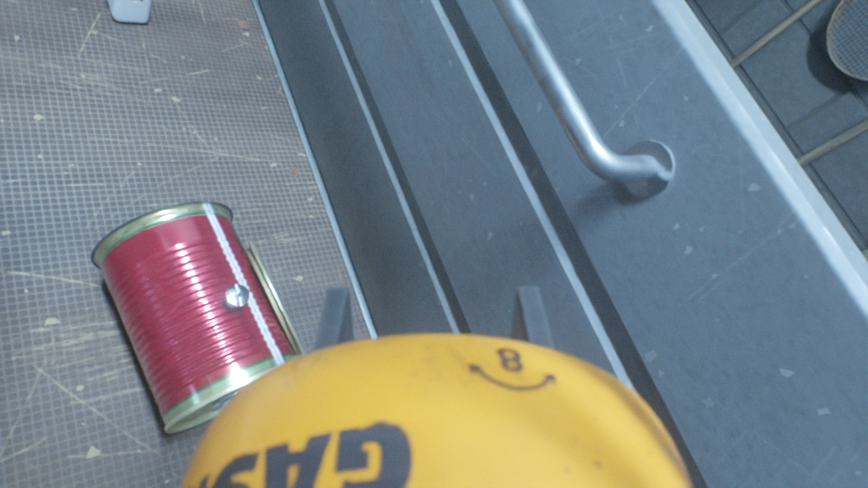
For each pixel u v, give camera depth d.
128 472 0.329
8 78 0.408
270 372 0.080
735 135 0.222
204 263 0.325
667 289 0.252
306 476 0.060
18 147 0.388
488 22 0.324
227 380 0.303
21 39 0.428
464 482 0.058
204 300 0.315
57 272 0.362
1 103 0.396
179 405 0.302
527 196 0.313
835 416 0.205
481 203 0.344
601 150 0.229
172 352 0.307
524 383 0.070
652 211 0.254
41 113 0.408
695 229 0.239
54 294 0.355
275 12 0.553
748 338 0.226
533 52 0.247
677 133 0.241
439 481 0.058
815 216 0.206
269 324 0.336
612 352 0.281
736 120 0.222
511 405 0.066
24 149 0.389
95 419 0.333
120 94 0.449
